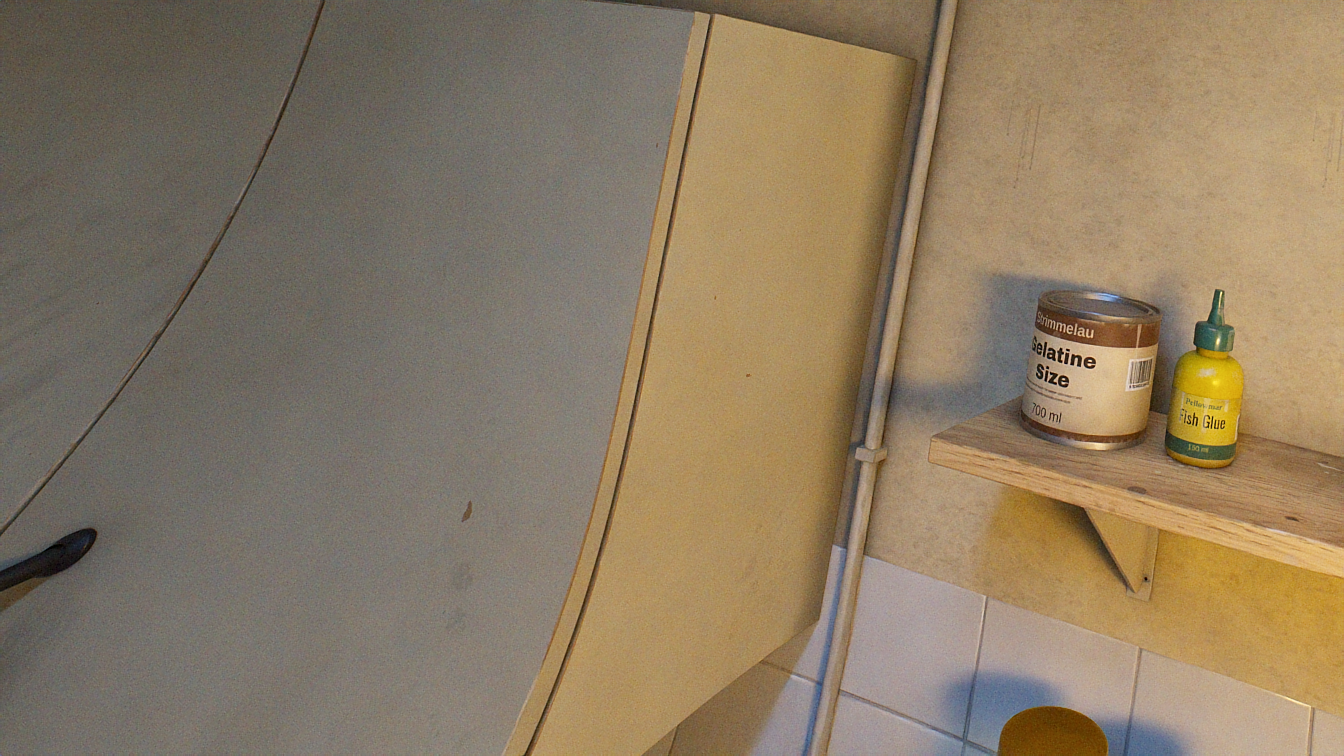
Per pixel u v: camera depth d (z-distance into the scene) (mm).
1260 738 782
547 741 675
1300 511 655
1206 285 856
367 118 802
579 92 735
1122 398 736
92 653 754
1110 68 920
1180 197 877
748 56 765
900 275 936
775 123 801
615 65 728
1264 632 794
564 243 716
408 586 701
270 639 721
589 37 741
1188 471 705
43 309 836
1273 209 848
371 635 700
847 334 924
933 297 941
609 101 724
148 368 803
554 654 663
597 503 671
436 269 751
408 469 722
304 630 716
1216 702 797
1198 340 743
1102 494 655
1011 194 932
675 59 709
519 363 710
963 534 892
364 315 763
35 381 822
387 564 709
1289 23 871
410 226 767
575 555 665
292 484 747
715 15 728
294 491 745
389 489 723
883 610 905
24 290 844
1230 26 888
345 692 696
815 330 877
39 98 884
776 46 794
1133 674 822
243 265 804
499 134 755
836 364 912
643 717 741
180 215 830
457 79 780
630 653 717
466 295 737
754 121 778
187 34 868
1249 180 859
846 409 933
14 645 770
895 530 914
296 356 772
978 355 916
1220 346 737
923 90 983
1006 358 906
